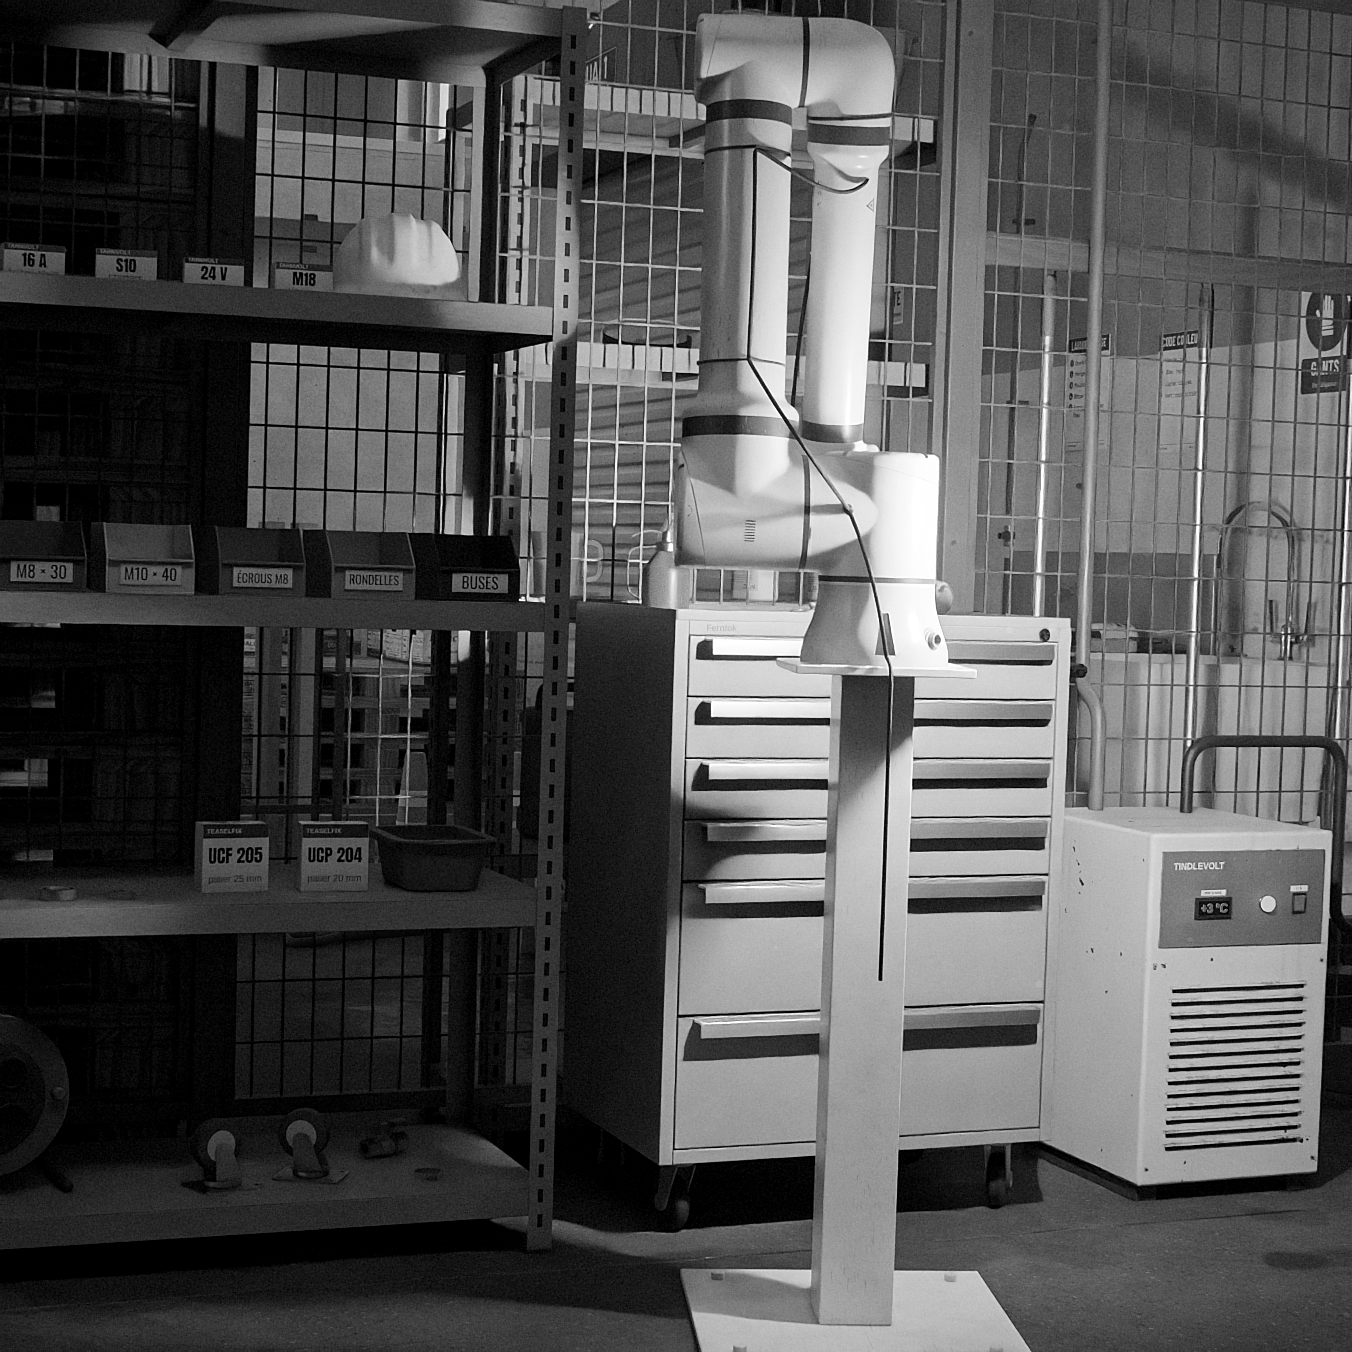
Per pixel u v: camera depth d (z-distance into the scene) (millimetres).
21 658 3953
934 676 3313
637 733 3933
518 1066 4665
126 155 3965
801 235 8209
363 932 6718
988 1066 4022
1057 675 4030
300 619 3593
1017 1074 4042
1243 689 5354
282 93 15932
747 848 3849
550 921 3751
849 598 3354
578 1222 3957
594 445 10070
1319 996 4272
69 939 3993
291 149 11188
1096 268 4499
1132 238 6470
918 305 7602
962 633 3963
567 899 4564
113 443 3991
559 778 3744
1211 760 5345
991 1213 4088
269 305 3552
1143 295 6418
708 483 3335
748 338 3340
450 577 3713
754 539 3343
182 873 3897
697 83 3371
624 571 9745
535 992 3749
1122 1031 4213
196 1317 3400
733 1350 3284
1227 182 6068
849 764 3381
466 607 3681
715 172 3371
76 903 3534
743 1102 3870
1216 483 6101
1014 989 4031
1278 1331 3482
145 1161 3848
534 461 11050
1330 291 4776
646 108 4306
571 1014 4211
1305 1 4701
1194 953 4177
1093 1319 3517
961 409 4474
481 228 4118
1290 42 5829
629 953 3955
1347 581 4891
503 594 3743
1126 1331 3465
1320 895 4258
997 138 7149
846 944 3392
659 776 3842
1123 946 4214
